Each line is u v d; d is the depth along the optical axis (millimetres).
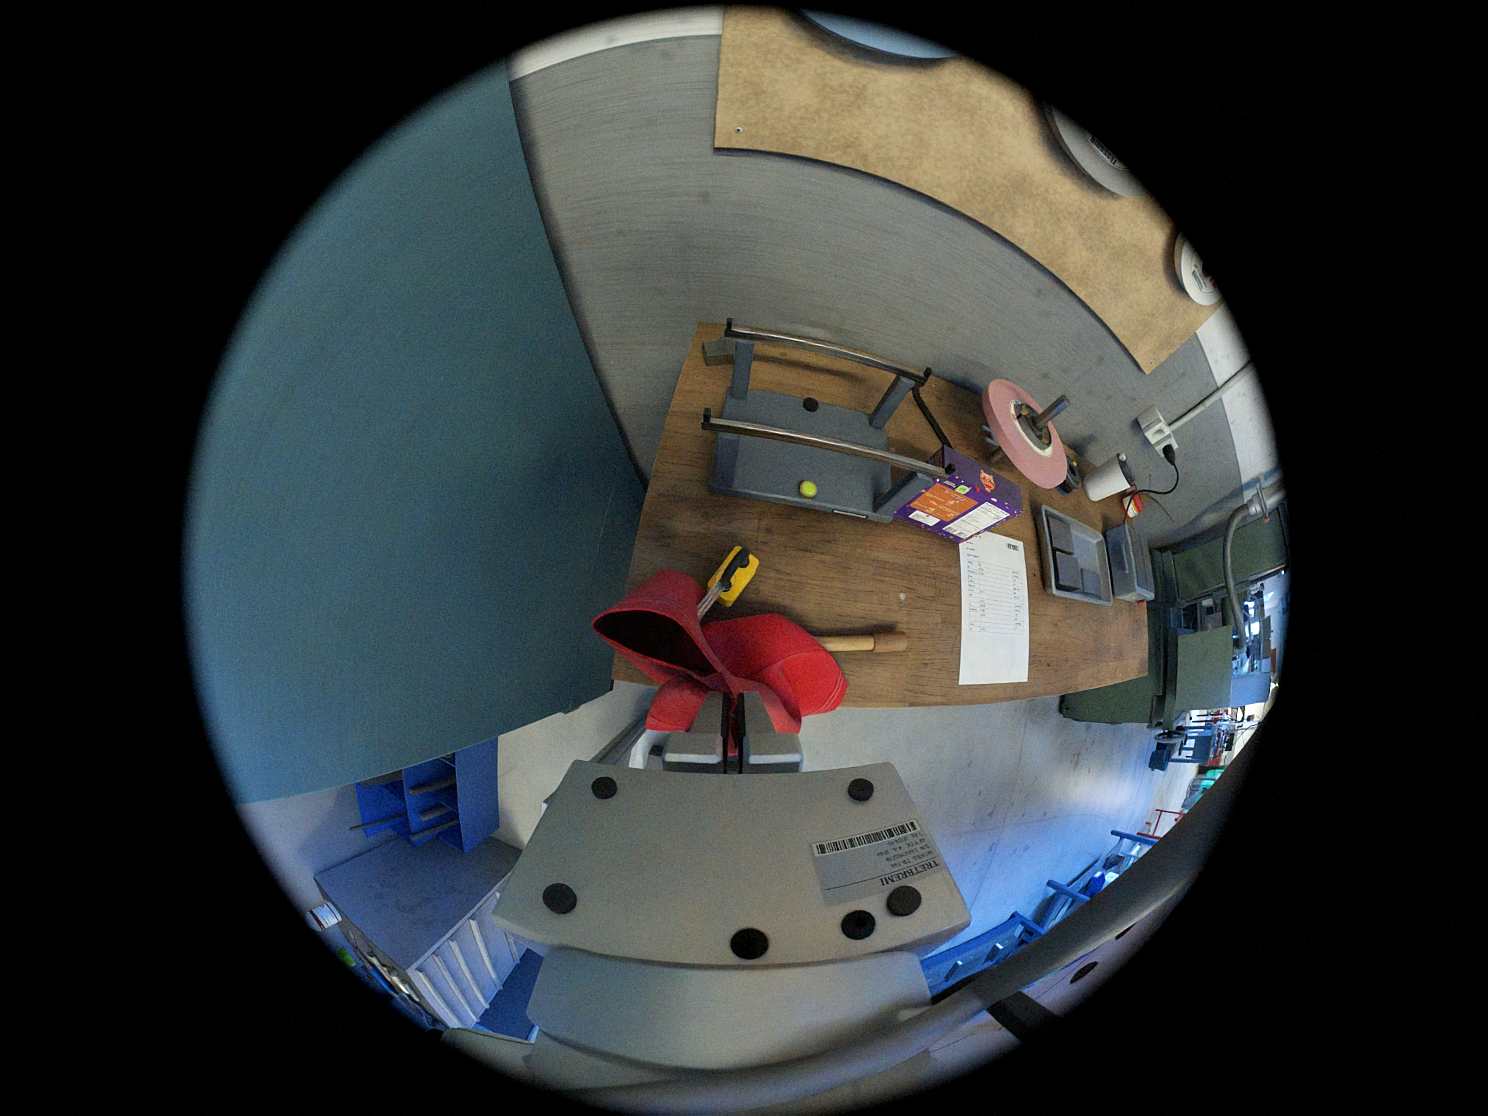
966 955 635
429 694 262
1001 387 362
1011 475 458
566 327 428
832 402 453
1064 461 342
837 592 381
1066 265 162
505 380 332
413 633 243
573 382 514
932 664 366
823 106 97
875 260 327
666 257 370
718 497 400
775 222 298
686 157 197
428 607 269
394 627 214
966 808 1041
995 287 285
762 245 341
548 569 566
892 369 309
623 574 1069
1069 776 1064
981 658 371
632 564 373
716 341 444
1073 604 406
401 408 182
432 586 274
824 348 304
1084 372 327
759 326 504
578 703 758
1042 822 989
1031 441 337
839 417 410
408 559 233
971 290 312
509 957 442
